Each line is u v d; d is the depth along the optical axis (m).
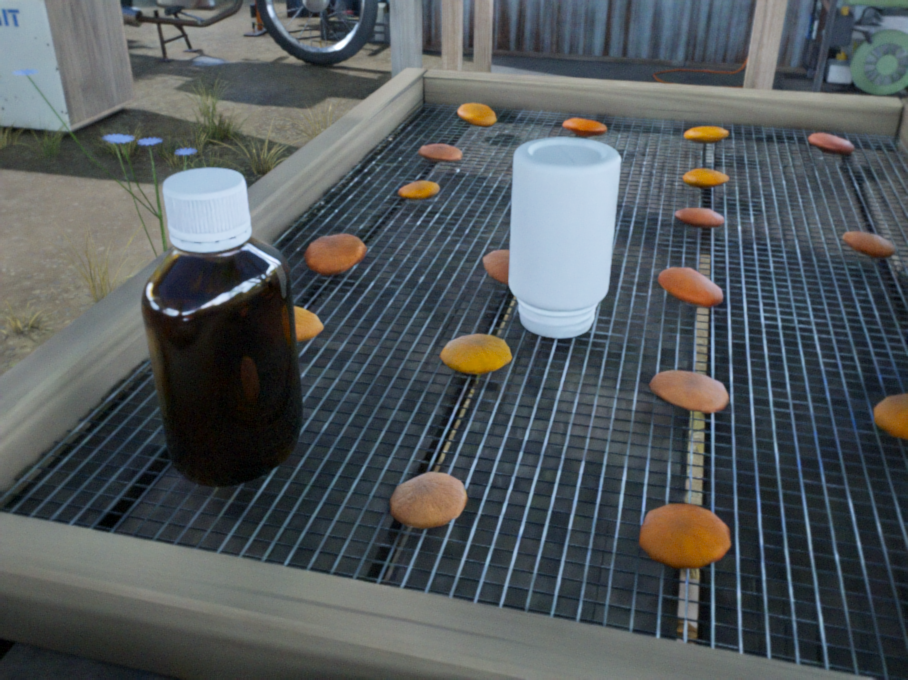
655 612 0.277
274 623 0.241
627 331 0.433
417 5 2.759
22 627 0.270
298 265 0.520
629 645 0.234
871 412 0.372
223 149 3.119
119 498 0.324
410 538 0.320
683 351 0.418
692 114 0.751
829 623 0.285
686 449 0.369
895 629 0.283
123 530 0.322
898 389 0.406
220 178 0.294
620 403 0.395
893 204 0.609
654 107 0.756
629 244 0.527
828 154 0.705
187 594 0.249
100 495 0.326
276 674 0.251
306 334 0.416
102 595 0.253
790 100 0.727
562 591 0.296
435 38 4.470
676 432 0.376
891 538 0.319
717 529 0.294
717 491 0.342
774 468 0.355
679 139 0.738
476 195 0.595
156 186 1.271
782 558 0.310
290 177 0.551
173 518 0.327
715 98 0.740
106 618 0.258
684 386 0.369
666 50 4.212
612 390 0.404
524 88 0.775
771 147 0.720
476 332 0.451
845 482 0.332
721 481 0.333
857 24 3.331
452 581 0.300
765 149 0.715
